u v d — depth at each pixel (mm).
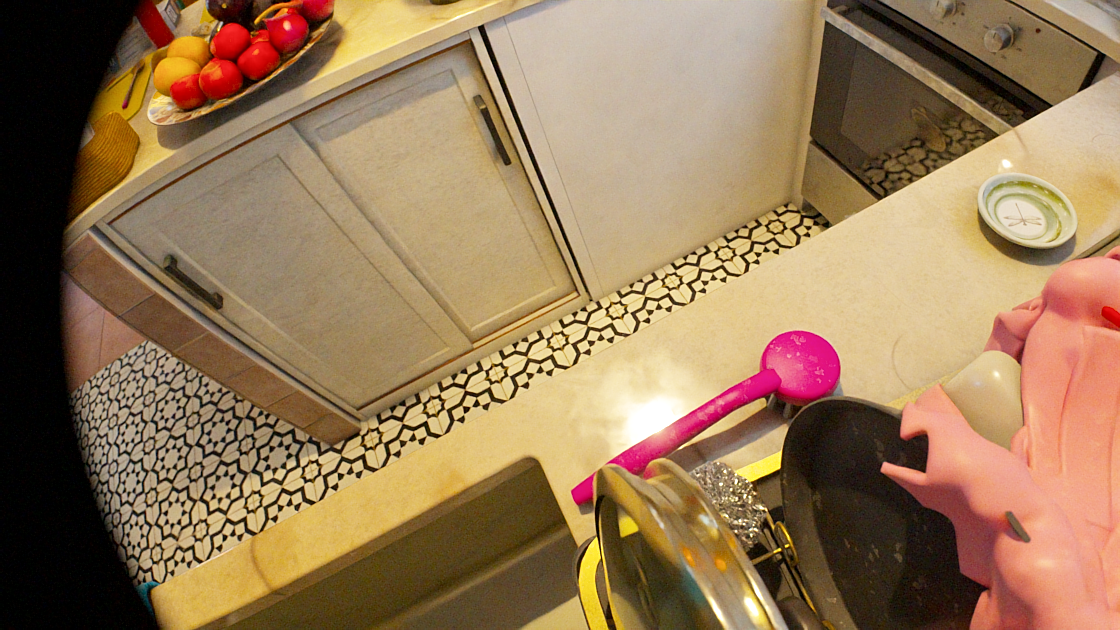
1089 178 517
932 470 181
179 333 948
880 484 255
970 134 986
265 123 806
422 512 400
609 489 222
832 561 317
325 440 1420
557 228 1335
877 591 276
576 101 1095
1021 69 820
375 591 476
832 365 389
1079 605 142
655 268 1678
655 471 245
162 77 723
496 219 1261
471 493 416
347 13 917
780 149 1561
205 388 1612
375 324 1269
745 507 295
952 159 1059
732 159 1483
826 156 1453
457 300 1389
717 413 376
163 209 804
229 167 826
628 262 1584
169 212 814
